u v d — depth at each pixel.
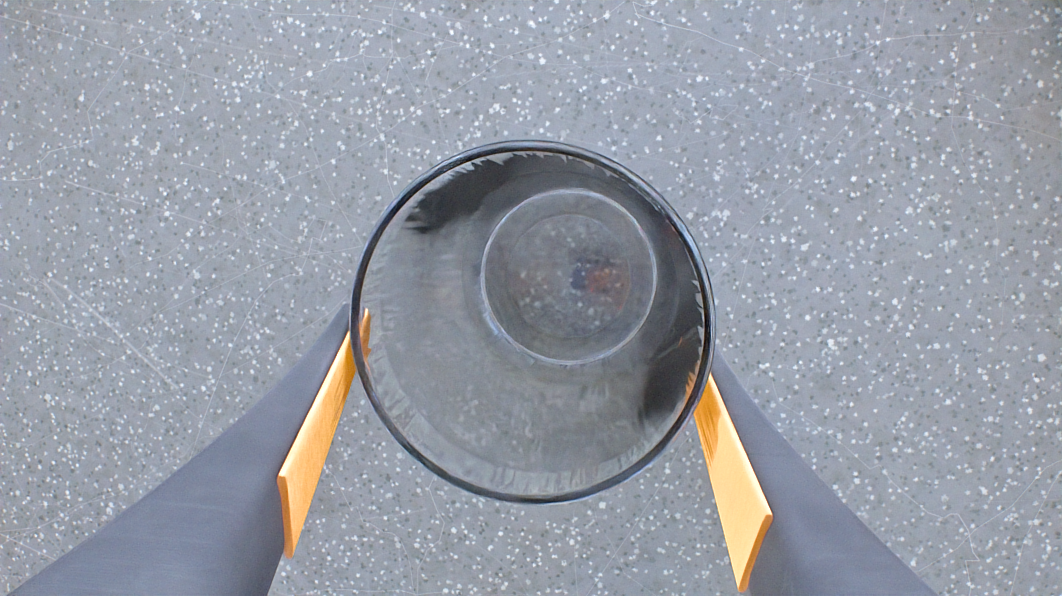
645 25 0.194
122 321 0.224
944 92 0.187
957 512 0.198
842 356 0.197
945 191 0.189
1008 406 0.193
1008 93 0.185
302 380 0.110
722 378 0.124
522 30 0.199
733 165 0.196
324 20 0.205
